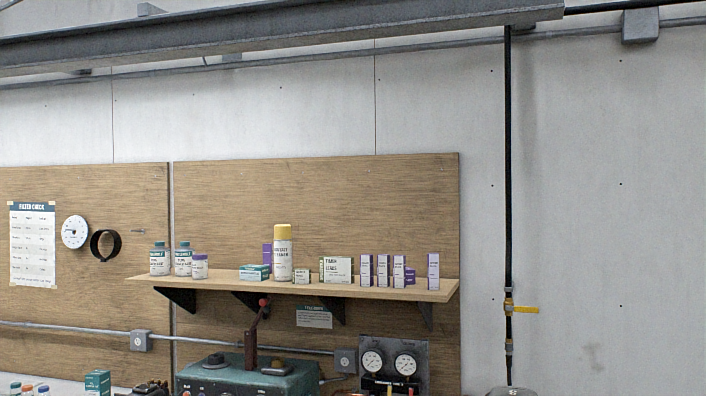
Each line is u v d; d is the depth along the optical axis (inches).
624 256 69.15
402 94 77.91
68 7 111.44
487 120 74.19
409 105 77.62
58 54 70.14
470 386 75.82
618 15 68.69
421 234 76.73
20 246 101.16
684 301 67.11
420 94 77.07
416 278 76.06
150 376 92.40
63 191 97.54
